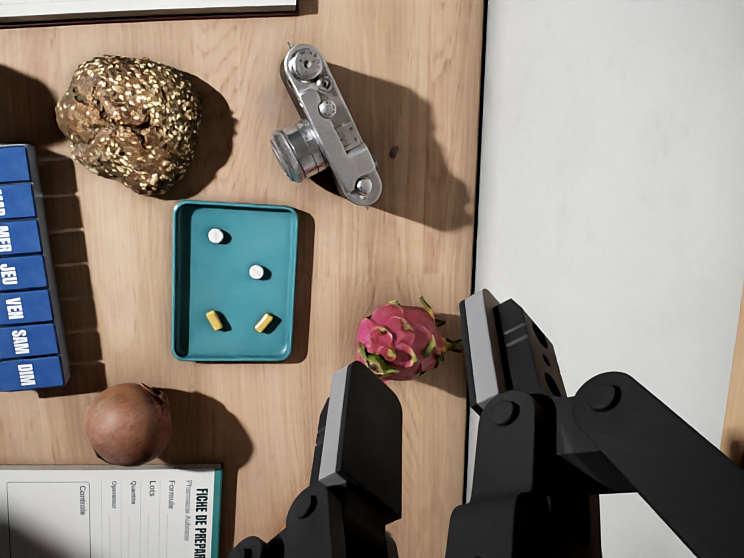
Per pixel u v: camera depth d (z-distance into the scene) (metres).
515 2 0.545
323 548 0.127
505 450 0.114
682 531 0.085
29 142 0.546
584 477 0.116
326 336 0.639
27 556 0.615
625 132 0.399
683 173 0.348
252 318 0.617
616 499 0.424
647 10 0.372
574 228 0.464
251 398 0.637
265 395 0.640
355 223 0.620
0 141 0.542
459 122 0.619
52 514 0.611
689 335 0.349
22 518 0.605
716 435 0.331
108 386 0.606
